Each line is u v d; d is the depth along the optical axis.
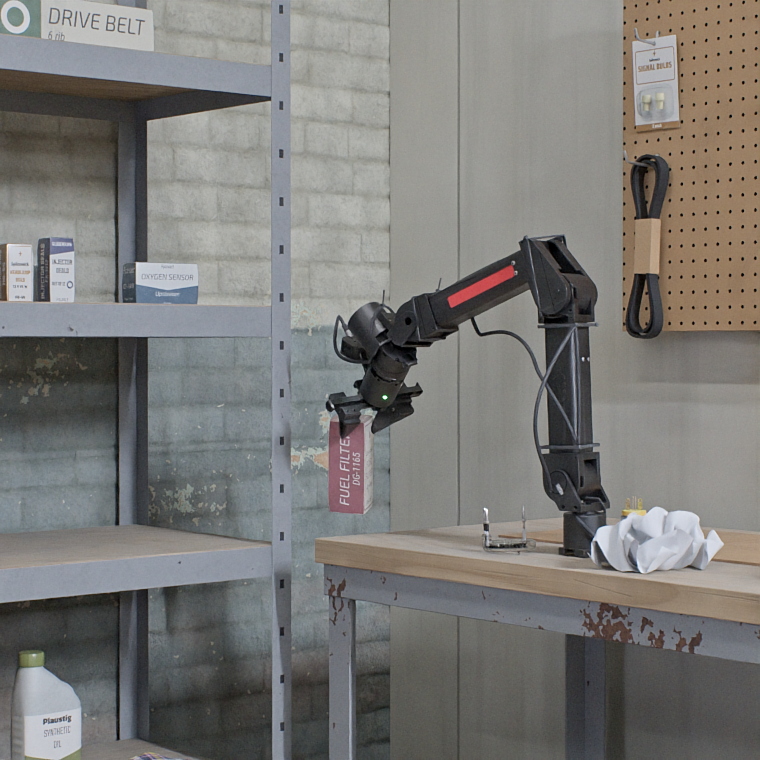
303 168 3.646
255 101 3.108
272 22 3.020
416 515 3.738
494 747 3.577
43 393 3.290
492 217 3.563
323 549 2.932
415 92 3.724
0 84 3.156
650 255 3.143
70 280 2.985
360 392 2.940
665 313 3.171
